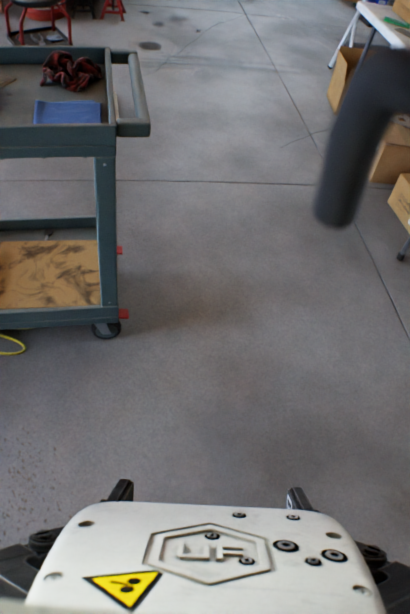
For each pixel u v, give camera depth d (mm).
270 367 1721
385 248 2227
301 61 3454
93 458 1423
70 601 111
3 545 1228
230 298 1894
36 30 3004
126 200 2170
